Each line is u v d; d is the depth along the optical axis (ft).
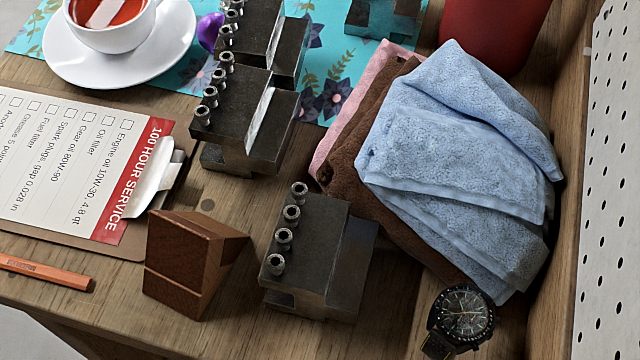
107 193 1.730
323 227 1.447
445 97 1.549
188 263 1.454
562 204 1.483
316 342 1.509
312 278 1.376
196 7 2.165
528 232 1.416
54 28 2.030
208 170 1.788
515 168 1.444
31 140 1.832
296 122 1.808
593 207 1.193
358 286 1.447
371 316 1.546
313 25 2.116
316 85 1.965
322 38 2.081
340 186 1.543
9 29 6.234
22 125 1.863
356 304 1.423
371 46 2.061
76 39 2.028
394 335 1.519
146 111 1.897
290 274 1.381
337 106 1.917
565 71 1.833
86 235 1.656
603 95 1.317
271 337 1.516
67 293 1.576
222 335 1.518
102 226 1.671
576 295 1.160
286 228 1.380
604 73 1.352
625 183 1.048
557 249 1.425
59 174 1.764
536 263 1.449
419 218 1.429
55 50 1.979
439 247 1.451
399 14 1.952
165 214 1.454
